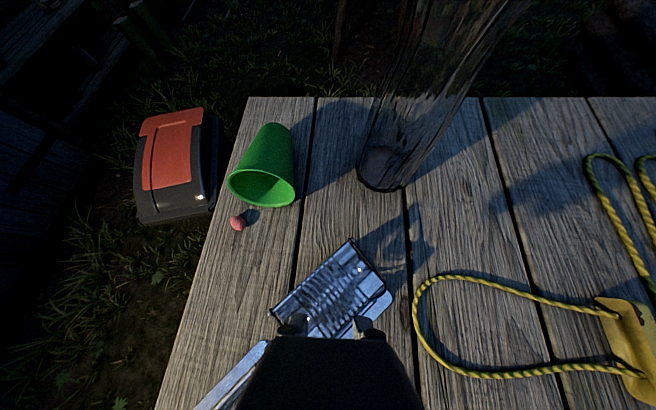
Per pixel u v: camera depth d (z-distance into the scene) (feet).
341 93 4.402
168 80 5.110
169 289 3.144
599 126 0.906
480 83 4.161
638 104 0.930
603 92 3.443
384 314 0.705
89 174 3.845
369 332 0.369
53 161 3.298
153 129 2.203
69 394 2.733
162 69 5.035
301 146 1.010
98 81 4.571
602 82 3.488
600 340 0.627
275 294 0.760
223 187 0.960
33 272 3.207
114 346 2.909
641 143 0.857
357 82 4.487
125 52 5.771
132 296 3.154
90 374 2.781
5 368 2.924
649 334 0.552
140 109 4.786
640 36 3.052
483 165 0.886
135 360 2.815
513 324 0.662
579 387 0.591
